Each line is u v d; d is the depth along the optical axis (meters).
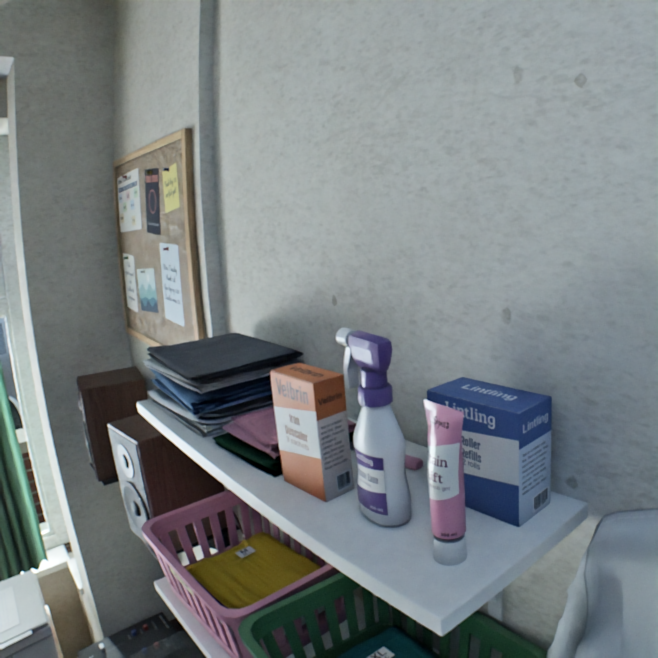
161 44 1.069
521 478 0.481
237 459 0.632
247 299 0.944
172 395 0.746
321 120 0.738
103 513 1.391
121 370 1.346
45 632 1.217
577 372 0.518
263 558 0.837
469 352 0.606
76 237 1.323
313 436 0.531
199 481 1.004
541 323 0.539
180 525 0.862
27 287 1.229
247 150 0.888
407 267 0.656
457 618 0.379
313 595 0.676
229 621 0.615
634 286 0.469
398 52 0.624
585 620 0.463
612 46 0.452
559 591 0.561
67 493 1.313
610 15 0.448
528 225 0.535
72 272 1.320
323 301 0.782
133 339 1.412
